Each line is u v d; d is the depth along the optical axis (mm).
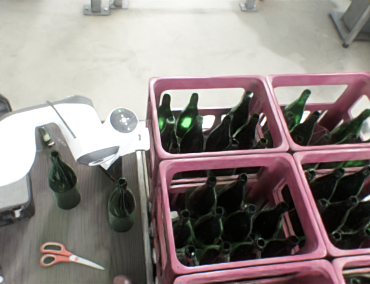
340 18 3082
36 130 1410
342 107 1446
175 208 1298
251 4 2988
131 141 924
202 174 1332
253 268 880
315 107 1443
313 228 961
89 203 1282
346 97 1405
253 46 2797
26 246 1181
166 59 2600
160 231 1070
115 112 873
